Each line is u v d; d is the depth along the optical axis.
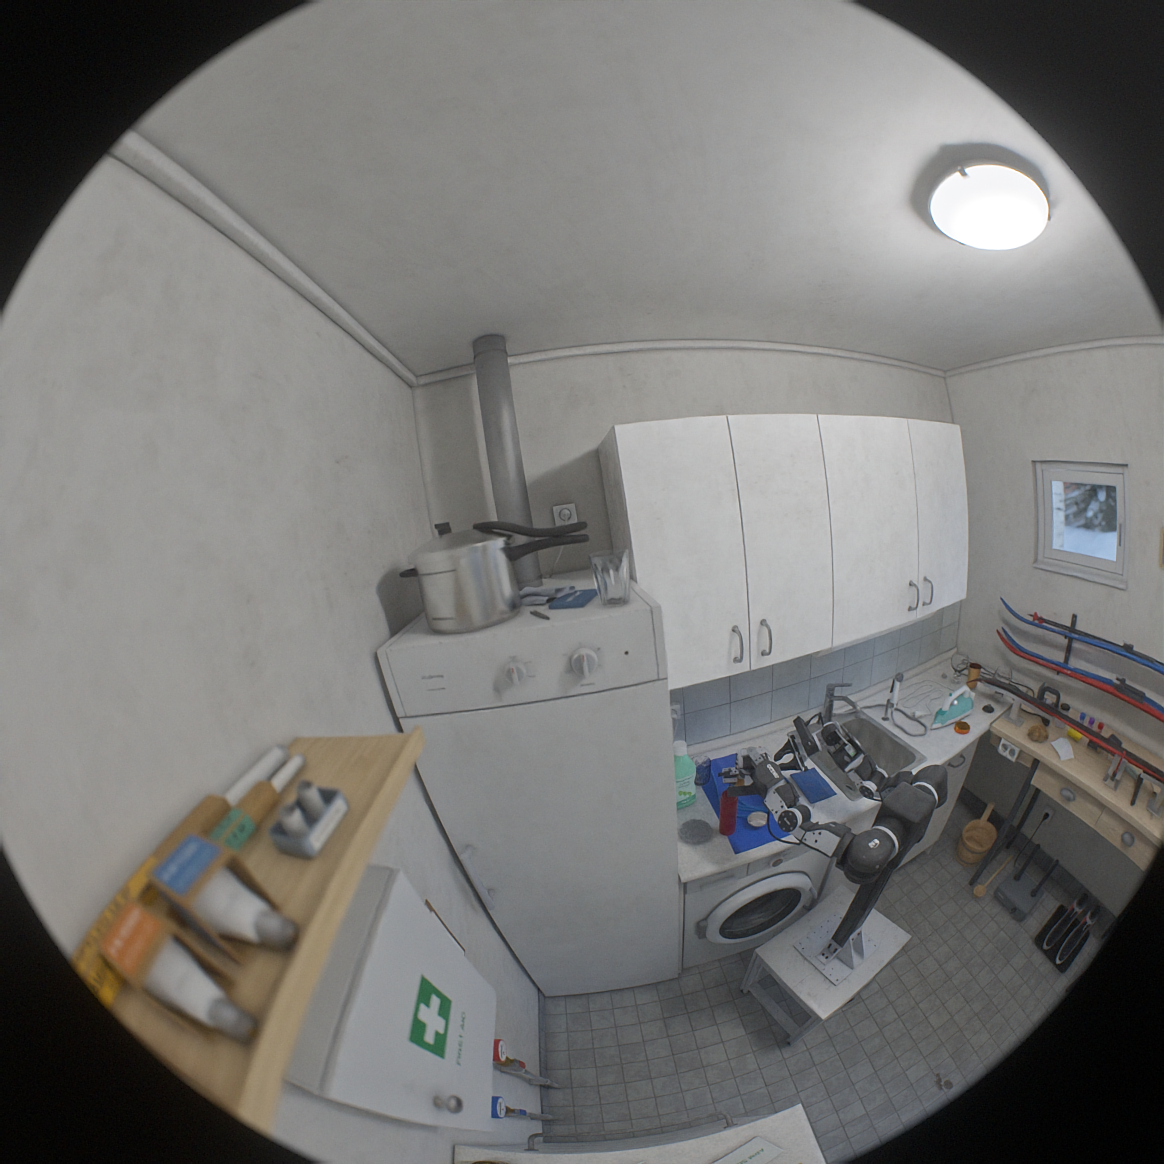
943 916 0.771
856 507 1.013
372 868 0.368
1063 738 0.576
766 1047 0.590
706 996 0.940
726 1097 0.398
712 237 0.587
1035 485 0.913
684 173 0.391
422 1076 0.154
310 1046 0.097
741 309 0.947
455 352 1.048
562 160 0.357
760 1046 0.605
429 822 0.784
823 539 1.022
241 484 0.394
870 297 0.748
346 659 0.631
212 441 0.329
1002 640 1.133
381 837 0.568
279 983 0.096
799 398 1.284
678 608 1.023
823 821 0.946
